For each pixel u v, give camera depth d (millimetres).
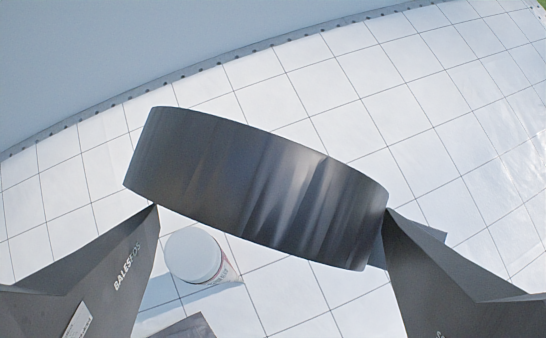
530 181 429
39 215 414
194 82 480
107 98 471
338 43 503
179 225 412
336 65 489
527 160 440
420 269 97
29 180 431
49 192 425
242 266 397
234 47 494
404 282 106
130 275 101
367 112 463
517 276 385
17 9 282
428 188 427
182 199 88
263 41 505
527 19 541
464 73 489
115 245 93
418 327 96
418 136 452
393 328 370
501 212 415
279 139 88
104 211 417
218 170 88
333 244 94
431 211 417
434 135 452
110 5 343
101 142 450
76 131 456
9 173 435
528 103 474
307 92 473
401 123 458
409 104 468
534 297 59
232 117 461
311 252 90
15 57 331
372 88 476
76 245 402
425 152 444
